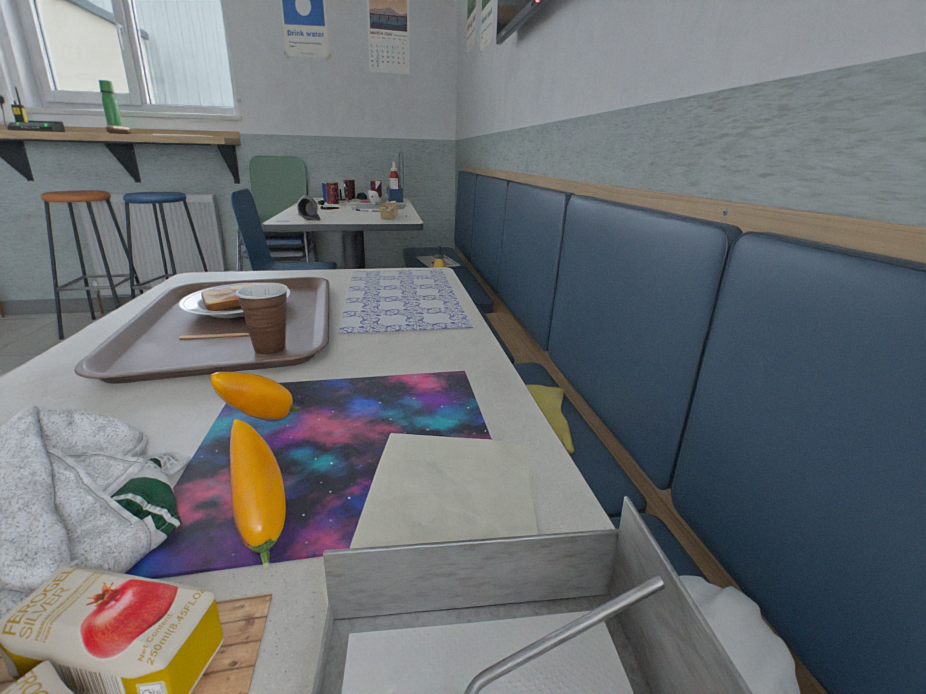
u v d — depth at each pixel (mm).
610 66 1083
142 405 508
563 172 1386
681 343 771
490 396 544
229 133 3029
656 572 234
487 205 2171
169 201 2658
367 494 377
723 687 184
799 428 554
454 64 3168
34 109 2790
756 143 672
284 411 468
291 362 601
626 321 942
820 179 576
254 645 262
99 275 2985
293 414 490
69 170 2939
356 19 2974
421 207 3434
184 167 3056
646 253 876
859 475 485
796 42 602
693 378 750
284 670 252
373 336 715
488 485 390
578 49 1250
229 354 630
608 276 1020
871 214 518
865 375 480
